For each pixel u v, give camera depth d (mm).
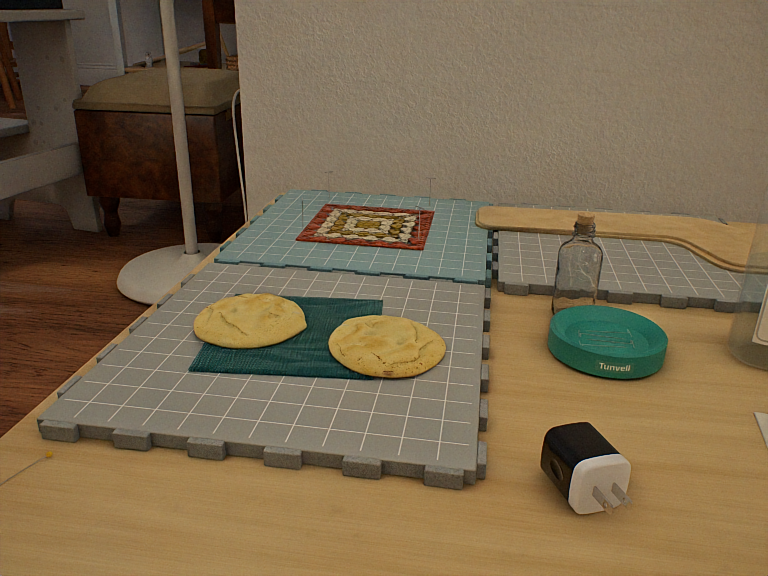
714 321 635
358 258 733
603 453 387
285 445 425
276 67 1017
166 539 366
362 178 1064
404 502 397
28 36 1477
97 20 3974
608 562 358
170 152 1475
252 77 1029
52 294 1290
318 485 409
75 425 441
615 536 376
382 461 416
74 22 4001
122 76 1529
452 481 406
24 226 1655
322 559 356
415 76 990
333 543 366
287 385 491
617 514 392
